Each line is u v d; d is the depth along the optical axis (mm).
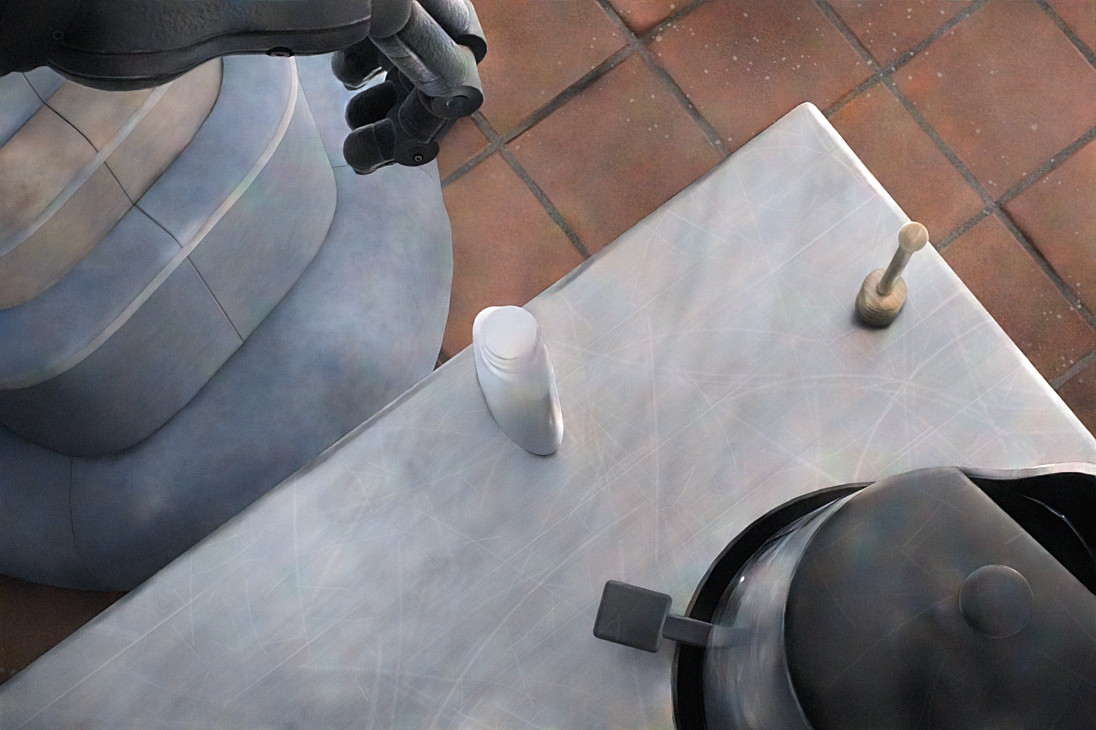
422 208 1719
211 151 1411
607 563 932
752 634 768
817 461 941
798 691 702
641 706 917
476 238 1871
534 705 918
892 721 694
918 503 712
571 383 952
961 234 1863
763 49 1909
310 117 1546
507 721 916
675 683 896
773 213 970
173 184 1406
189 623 929
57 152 1284
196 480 1641
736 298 960
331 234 1684
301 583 933
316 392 1657
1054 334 1839
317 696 920
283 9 600
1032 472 723
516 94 1903
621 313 960
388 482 943
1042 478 728
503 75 1908
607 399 950
